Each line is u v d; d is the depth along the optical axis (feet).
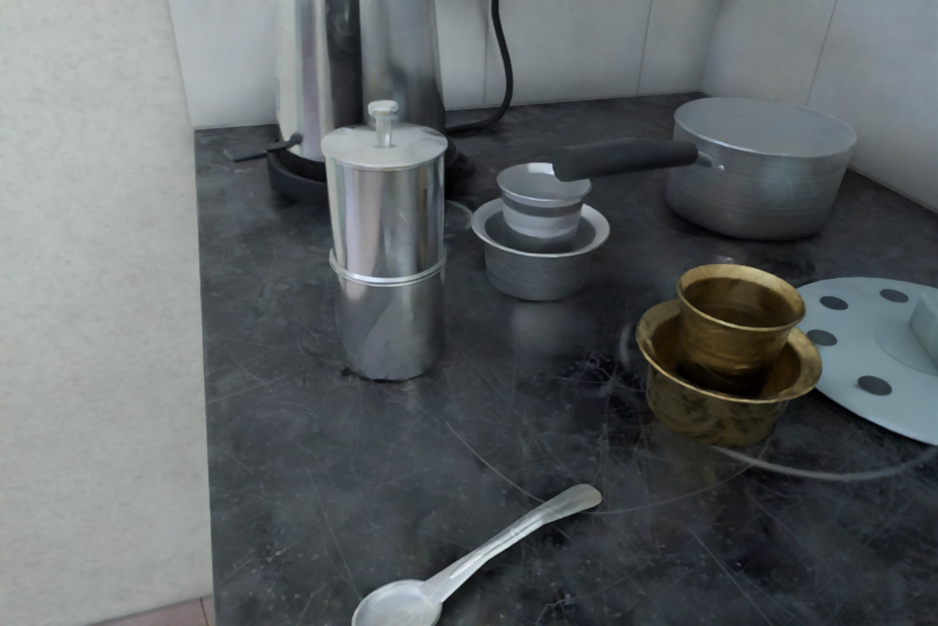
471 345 1.483
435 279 1.309
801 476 1.203
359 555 1.046
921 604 1.006
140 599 3.607
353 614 0.967
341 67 1.631
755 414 1.203
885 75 2.186
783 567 1.050
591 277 1.727
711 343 1.189
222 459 1.197
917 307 1.513
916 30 2.068
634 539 1.085
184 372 3.003
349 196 1.186
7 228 2.487
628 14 2.758
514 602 0.990
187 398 3.075
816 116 2.059
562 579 1.022
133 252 2.669
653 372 1.289
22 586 3.329
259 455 1.207
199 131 2.470
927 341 1.459
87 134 2.410
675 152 1.699
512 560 1.047
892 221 2.035
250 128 2.509
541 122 2.651
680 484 1.180
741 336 1.155
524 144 2.458
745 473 1.205
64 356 2.800
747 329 1.134
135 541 3.399
